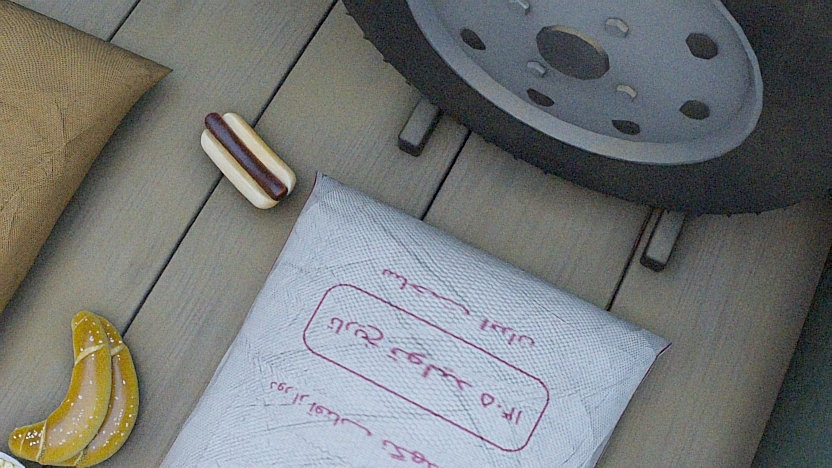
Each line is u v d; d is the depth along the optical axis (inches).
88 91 41.39
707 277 43.50
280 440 34.68
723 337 42.47
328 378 35.46
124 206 44.14
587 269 43.52
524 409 35.56
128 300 42.49
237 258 43.34
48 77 40.87
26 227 39.70
